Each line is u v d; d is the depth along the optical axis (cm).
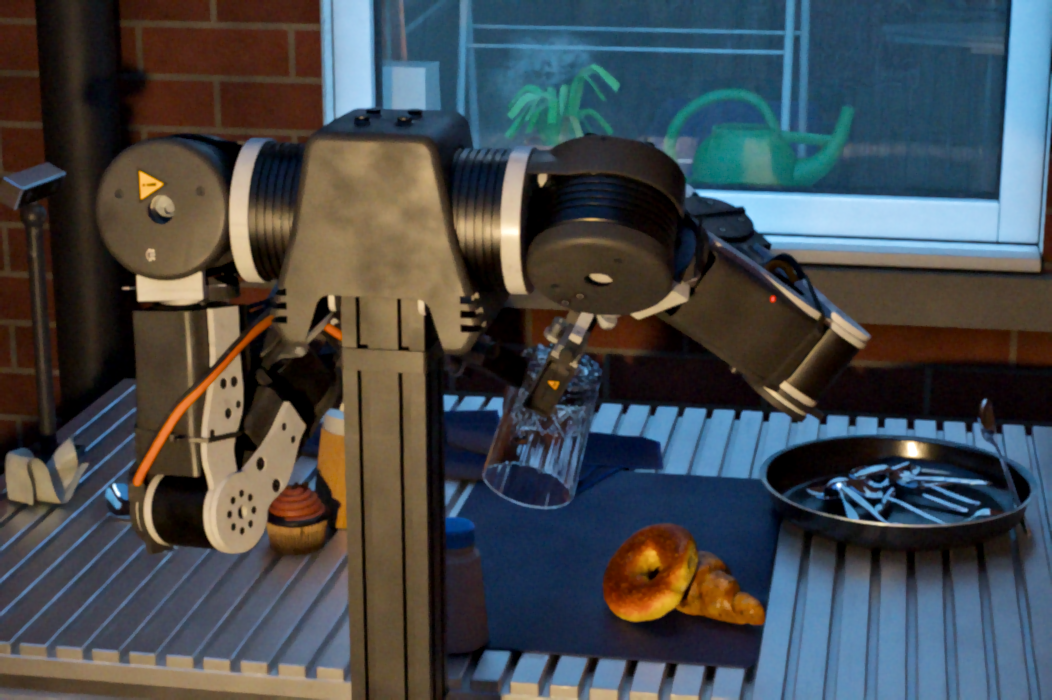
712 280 143.2
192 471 144.9
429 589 148.9
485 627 177.3
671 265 138.2
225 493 145.5
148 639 179.3
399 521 147.4
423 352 143.3
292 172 141.2
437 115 144.2
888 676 171.8
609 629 180.8
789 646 178.0
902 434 234.1
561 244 136.1
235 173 141.5
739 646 177.3
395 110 146.5
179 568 195.2
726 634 179.7
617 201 136.7
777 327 147.1
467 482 222.2
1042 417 281.8
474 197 138.4
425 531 147.2
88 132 282.6
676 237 144.5
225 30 287.6
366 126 139.9
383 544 148.1
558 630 180.6
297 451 153.3
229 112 290.8
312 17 284.9
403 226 138.6
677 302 142.3
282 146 143.5
